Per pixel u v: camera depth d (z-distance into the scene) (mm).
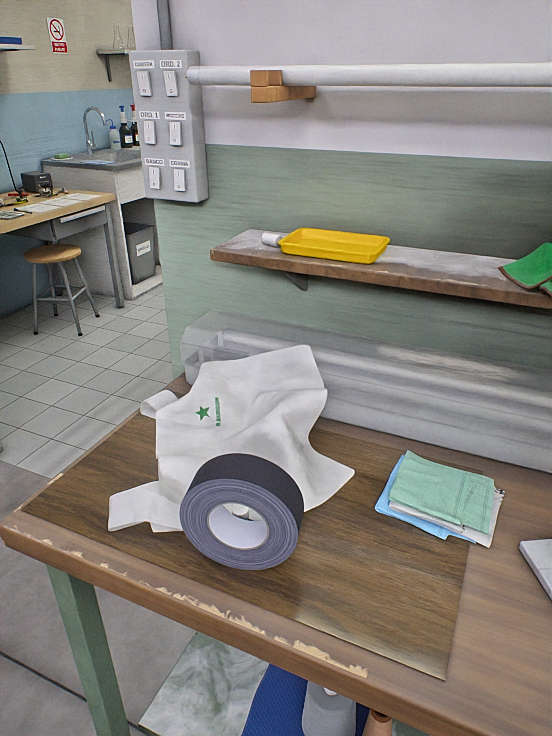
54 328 3366
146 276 4082
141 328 3360
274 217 1005
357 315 1023
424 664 530
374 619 573
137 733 1307
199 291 1155
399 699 506
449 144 829
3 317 3520
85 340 3214
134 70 945
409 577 620
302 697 1135
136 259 3922
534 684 514
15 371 2885
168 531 684
